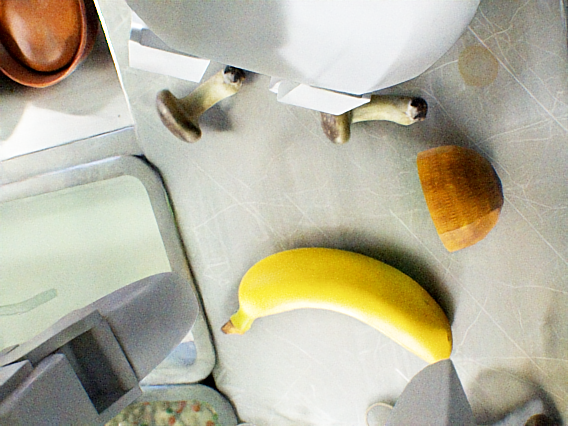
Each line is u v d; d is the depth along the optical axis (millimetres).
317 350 383
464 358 351
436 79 309
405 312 318
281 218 363
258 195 363
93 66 425
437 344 326
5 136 471
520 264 324
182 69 199
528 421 328
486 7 291
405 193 333
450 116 312
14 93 456
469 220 273
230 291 392
